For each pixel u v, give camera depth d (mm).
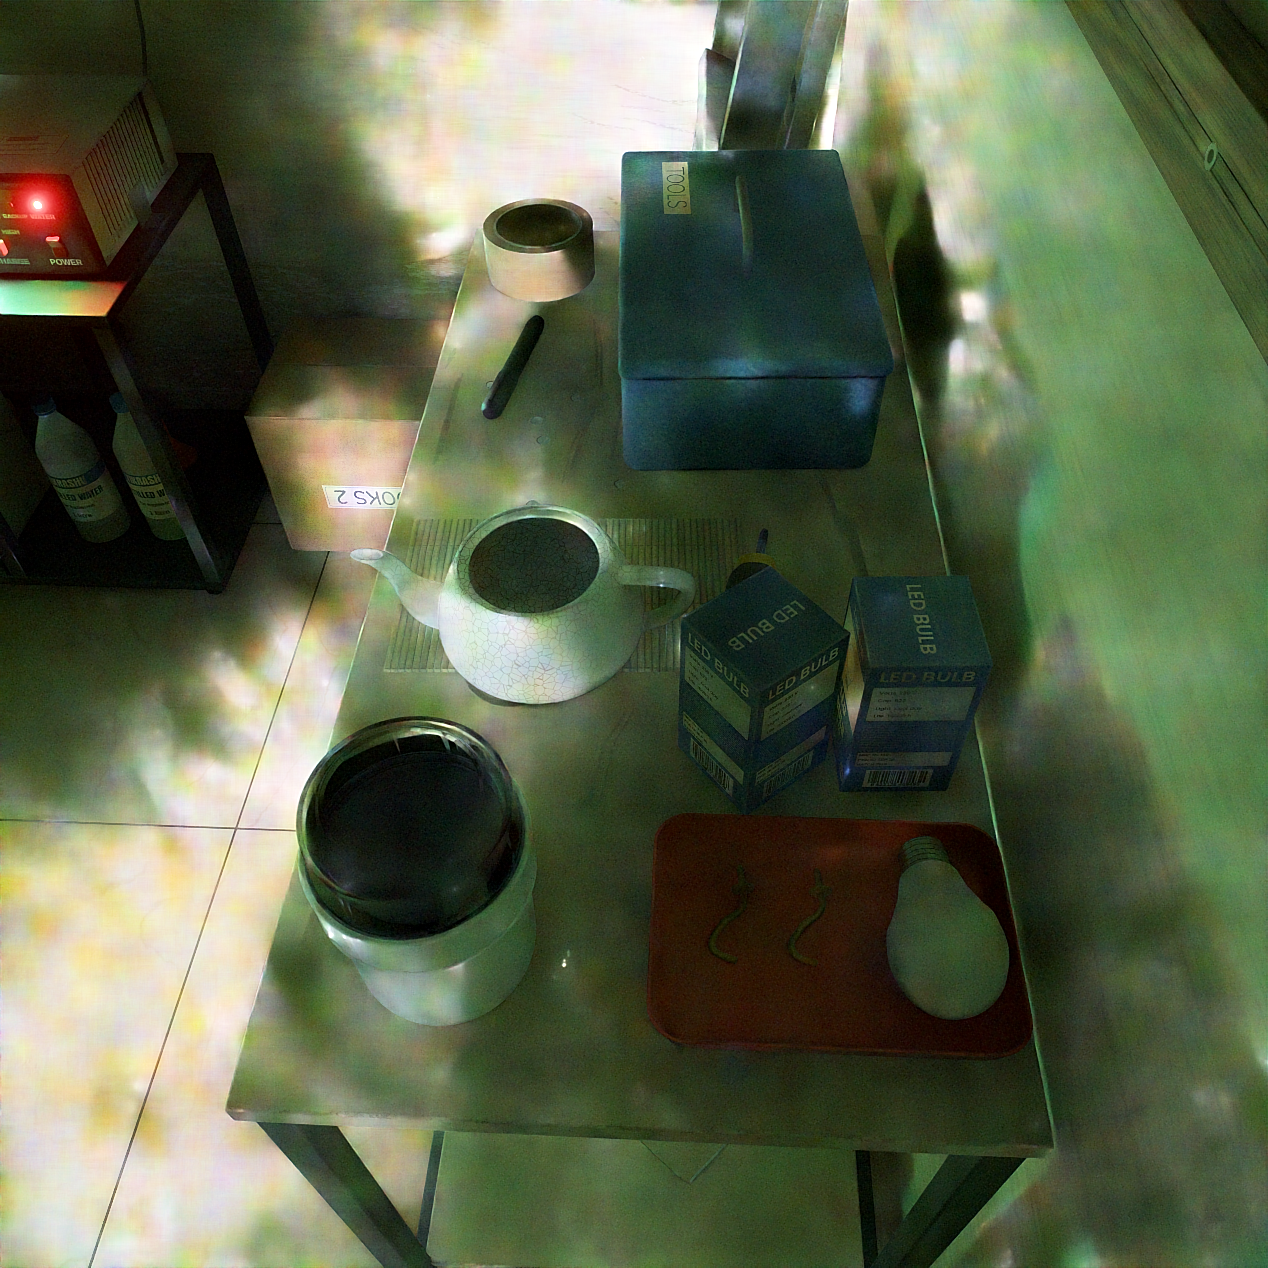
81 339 1855
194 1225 1179
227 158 1664
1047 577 591
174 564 1723
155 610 1774
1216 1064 392
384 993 515
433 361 1738
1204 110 382
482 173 1663
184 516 1591
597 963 574
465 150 1637
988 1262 661
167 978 1363
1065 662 559
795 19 992
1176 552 436
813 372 760
